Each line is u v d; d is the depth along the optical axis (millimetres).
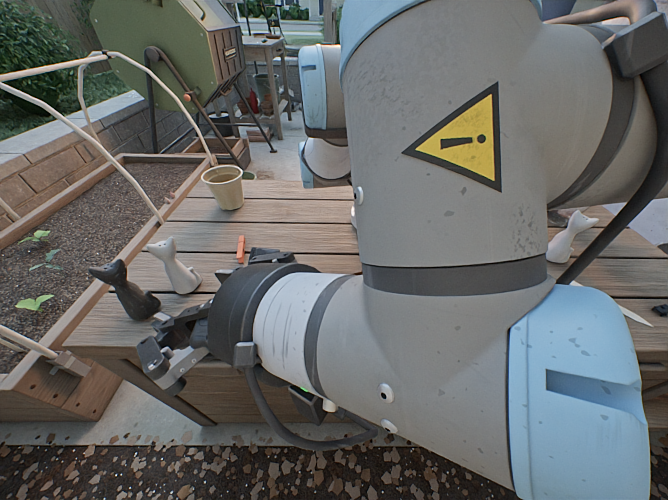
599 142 71
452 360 68
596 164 75
